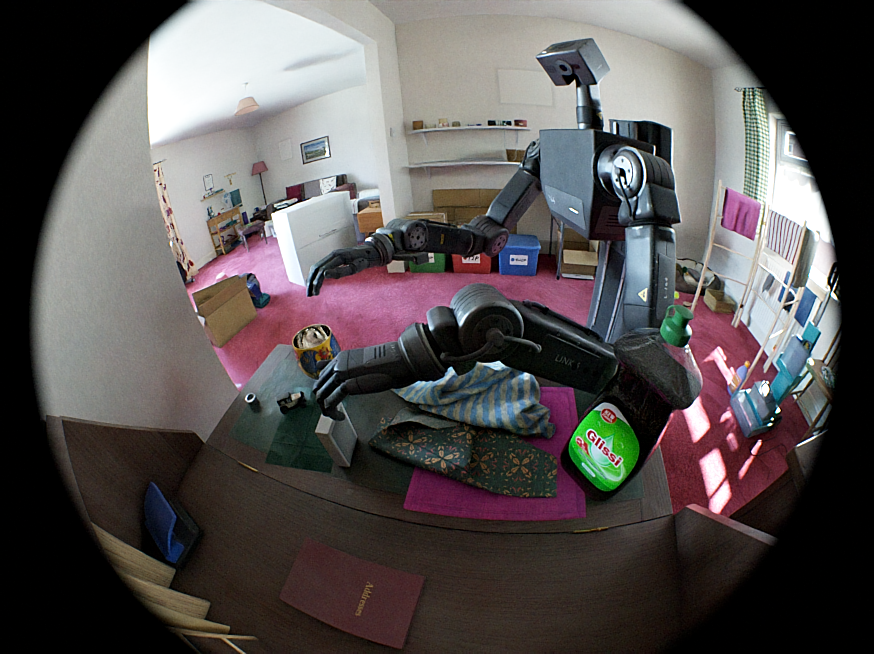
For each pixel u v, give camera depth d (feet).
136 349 1.472
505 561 0.825
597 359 1.038
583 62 1.033
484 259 8.014
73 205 0.583
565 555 0.790
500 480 1.139
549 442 1.274
